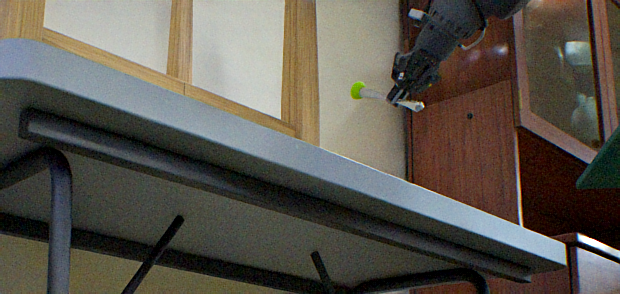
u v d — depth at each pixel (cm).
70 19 151.3
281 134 96.7
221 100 108.0
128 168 90.4
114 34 157.8
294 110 118.3
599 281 179.5
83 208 119.4
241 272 155.9
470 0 140.6
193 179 94.1
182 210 118.2
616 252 186.3
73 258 144.4
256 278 158.4
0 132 88.7
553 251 141.3
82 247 132.9
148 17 164.3
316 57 121.5
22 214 124.4
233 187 98.2
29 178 105.5
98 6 156.1
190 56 148.2
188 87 104.3
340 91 204.0
